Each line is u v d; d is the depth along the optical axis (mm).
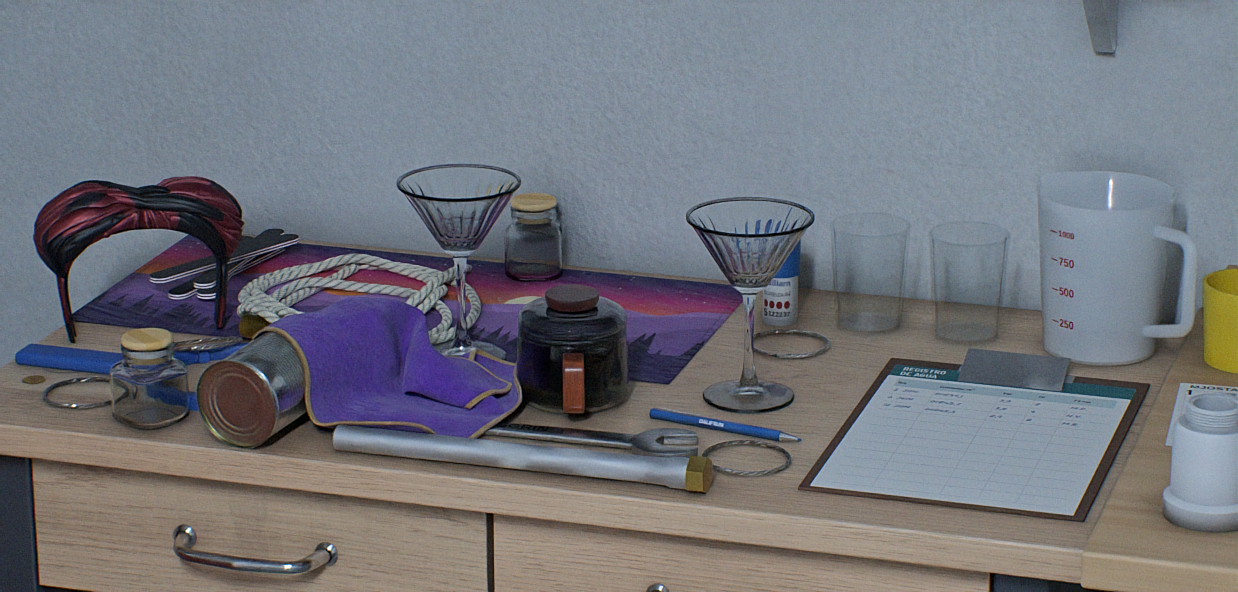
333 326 2798
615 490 2644
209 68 3249
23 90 3320
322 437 2757
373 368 2820
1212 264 2999
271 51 3223
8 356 3419
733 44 3076
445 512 2719
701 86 3098
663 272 3167
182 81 3262
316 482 2712
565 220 3181
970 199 3051
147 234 3326
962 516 2590
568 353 2780
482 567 2723
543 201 3127
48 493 2831
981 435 2747
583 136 3150
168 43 3254
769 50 3067
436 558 2734
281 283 3139
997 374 2870
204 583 2810
